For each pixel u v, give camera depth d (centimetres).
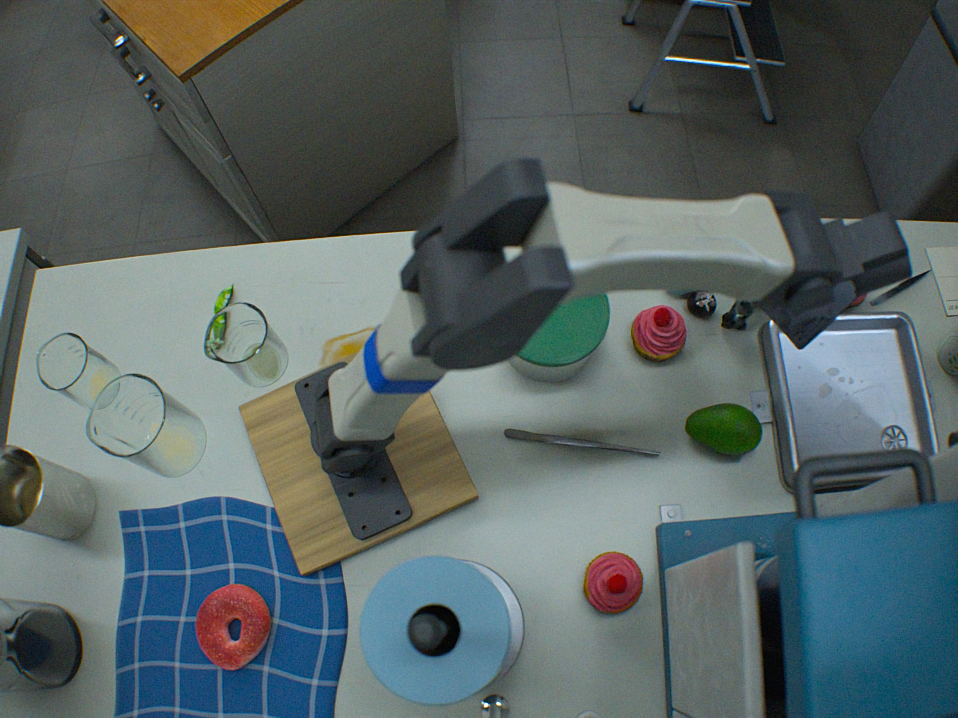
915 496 51.4
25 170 216.7
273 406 84.0
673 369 84.0
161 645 77.4
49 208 209.9
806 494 44.1
